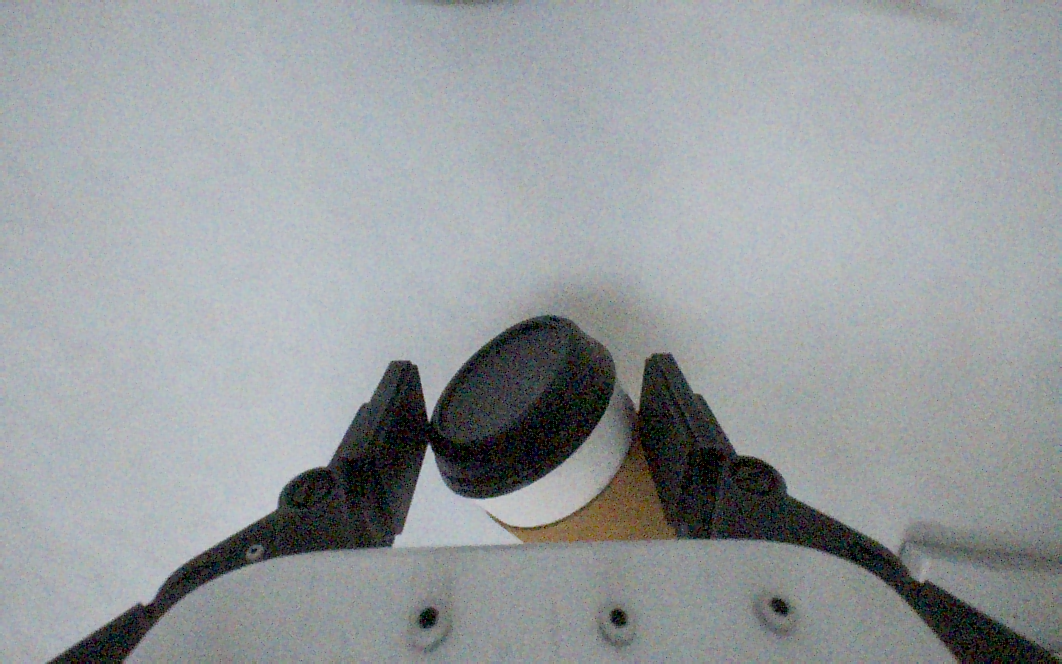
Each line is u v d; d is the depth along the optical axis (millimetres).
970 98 191
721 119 195
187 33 194
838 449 218
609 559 54
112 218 207
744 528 73
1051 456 216
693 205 201
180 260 210
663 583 51
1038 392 211
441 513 228
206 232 208
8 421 225
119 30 194
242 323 214
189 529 233
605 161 199
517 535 126
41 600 241
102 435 225
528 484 104
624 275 207
